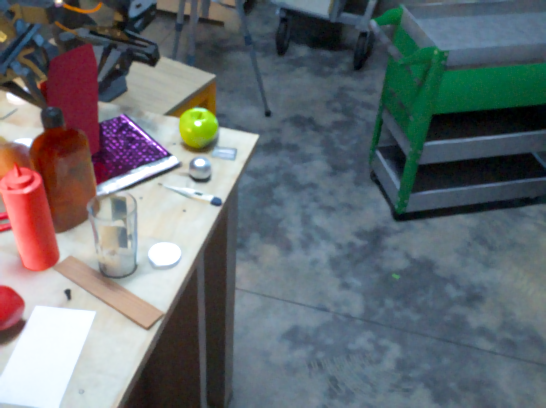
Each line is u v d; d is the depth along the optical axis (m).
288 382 1.948
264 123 3.011
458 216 2.599
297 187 2.666
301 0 3.324
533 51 2.101
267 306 2.168
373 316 2.168
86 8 3.788
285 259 2.343
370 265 2.351
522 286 2.327
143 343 0.882
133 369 0.850
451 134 2.478
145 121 1.290
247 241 2.400
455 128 2.512
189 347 1.342
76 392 0.819
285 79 3.338
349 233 2.474
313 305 2.186
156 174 1.164
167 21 3.743
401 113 2.340
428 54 2.033
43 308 0.914
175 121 1.297
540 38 2.242
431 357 2.058
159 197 1.116
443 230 2.528
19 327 0.888
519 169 2.748
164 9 3.708
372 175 2.699
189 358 1.370
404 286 2.284
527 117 2.611
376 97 3.266
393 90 2.385
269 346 2.044
